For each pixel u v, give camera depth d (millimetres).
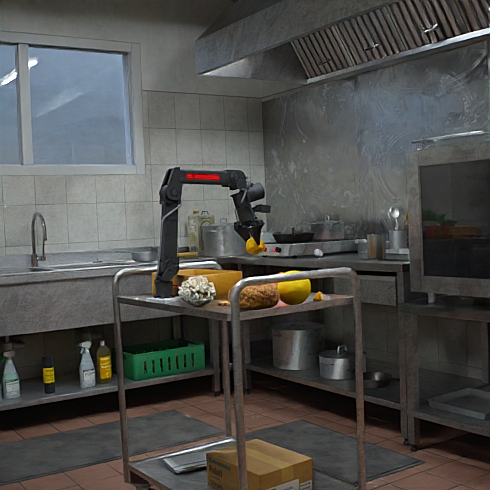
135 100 4711
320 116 4707
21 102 4293
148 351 4539
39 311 3789
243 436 1990
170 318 4851
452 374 3865
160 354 4234
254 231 2551
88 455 3344
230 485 2292
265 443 2471
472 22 3486
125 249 4669
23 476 3075
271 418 3884
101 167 4586
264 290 2108
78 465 3205
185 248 4918
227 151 5117
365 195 4398
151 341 4805
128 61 4718
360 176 4424
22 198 4303
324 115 4673
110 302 4017
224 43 3898
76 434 3693
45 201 4384
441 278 3038
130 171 4700
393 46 3952
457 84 3744
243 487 1995
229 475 2292
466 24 3514
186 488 2381
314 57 4478
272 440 3472
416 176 3121
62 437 3646
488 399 3296
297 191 4967
